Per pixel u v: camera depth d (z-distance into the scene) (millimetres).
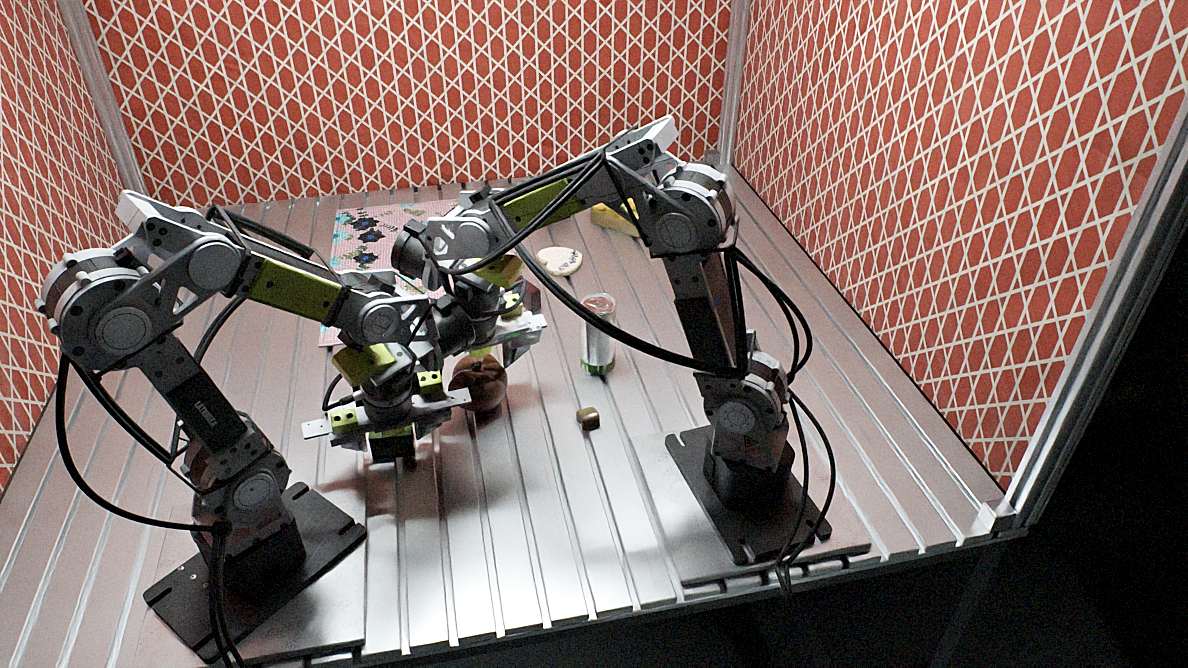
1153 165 719
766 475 908
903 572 1976
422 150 1614
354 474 1004
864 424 1084
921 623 1858
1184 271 2115
